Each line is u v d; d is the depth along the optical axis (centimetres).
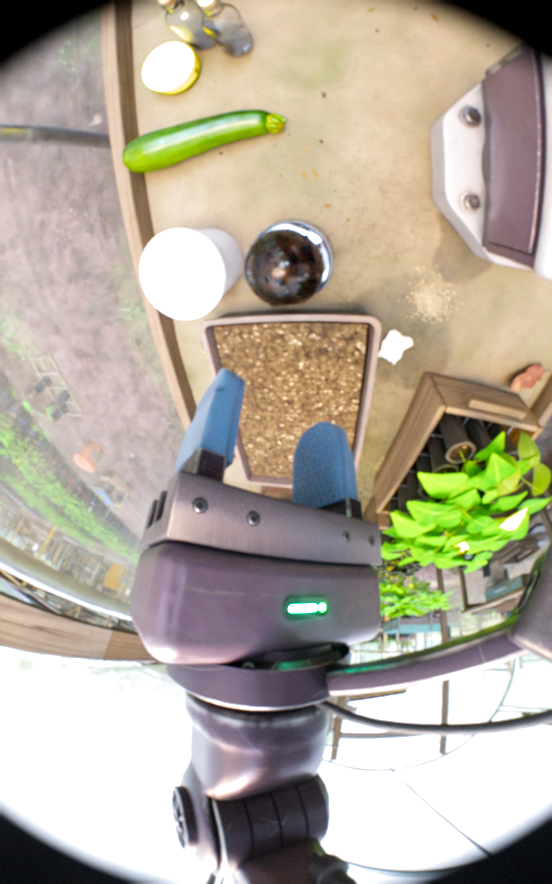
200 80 13.2
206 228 28.5
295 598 7.2
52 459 254.7
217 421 9.3
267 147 20.1
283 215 26.3
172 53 8.9
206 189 24.7
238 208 26.2
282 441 49.5
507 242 14.7
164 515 6.9
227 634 5.7
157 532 7.1
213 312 37.9
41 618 26.0
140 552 456.3
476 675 2213.1
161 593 5.5
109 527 369.3
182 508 6.6
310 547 8.6
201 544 6.7
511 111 6.3
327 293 33.3
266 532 7.9
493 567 206.5
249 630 6.0
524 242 12.6
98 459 220.5
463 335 32.9
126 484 267.3
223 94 14.9
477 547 33.5
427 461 40.0
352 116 15.9
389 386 42.2
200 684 5.3
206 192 25.0
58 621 29.2
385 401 44.4
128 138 17.2
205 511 7.0
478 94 8.1
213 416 9.3
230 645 5.6
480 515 30.7
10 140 9.0
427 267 27.3
